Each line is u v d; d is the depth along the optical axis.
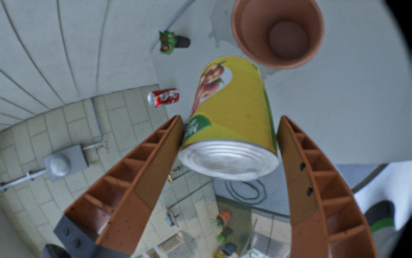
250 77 0.097
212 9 0.293
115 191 0.070
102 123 1.132
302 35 0.154
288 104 0.244
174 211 1.490
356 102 0.106
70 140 0.962
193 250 1.626
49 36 0.243
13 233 0.405
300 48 0.171
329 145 0.178
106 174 0.064
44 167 0.801
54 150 0.871
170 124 0.101
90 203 0.057
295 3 0.096
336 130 0.159
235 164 0.091
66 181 0.909
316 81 0.173
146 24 0.430
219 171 0.111
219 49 0.340
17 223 0.497
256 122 0.073
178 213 1.519
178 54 0.481
